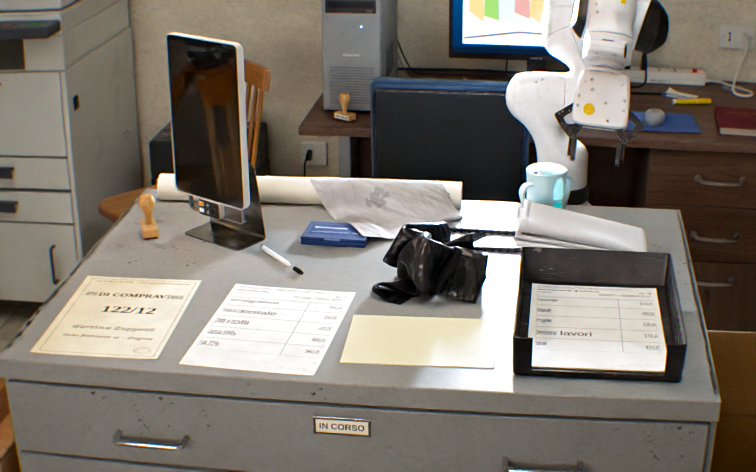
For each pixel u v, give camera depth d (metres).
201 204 2.279
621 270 2.096
